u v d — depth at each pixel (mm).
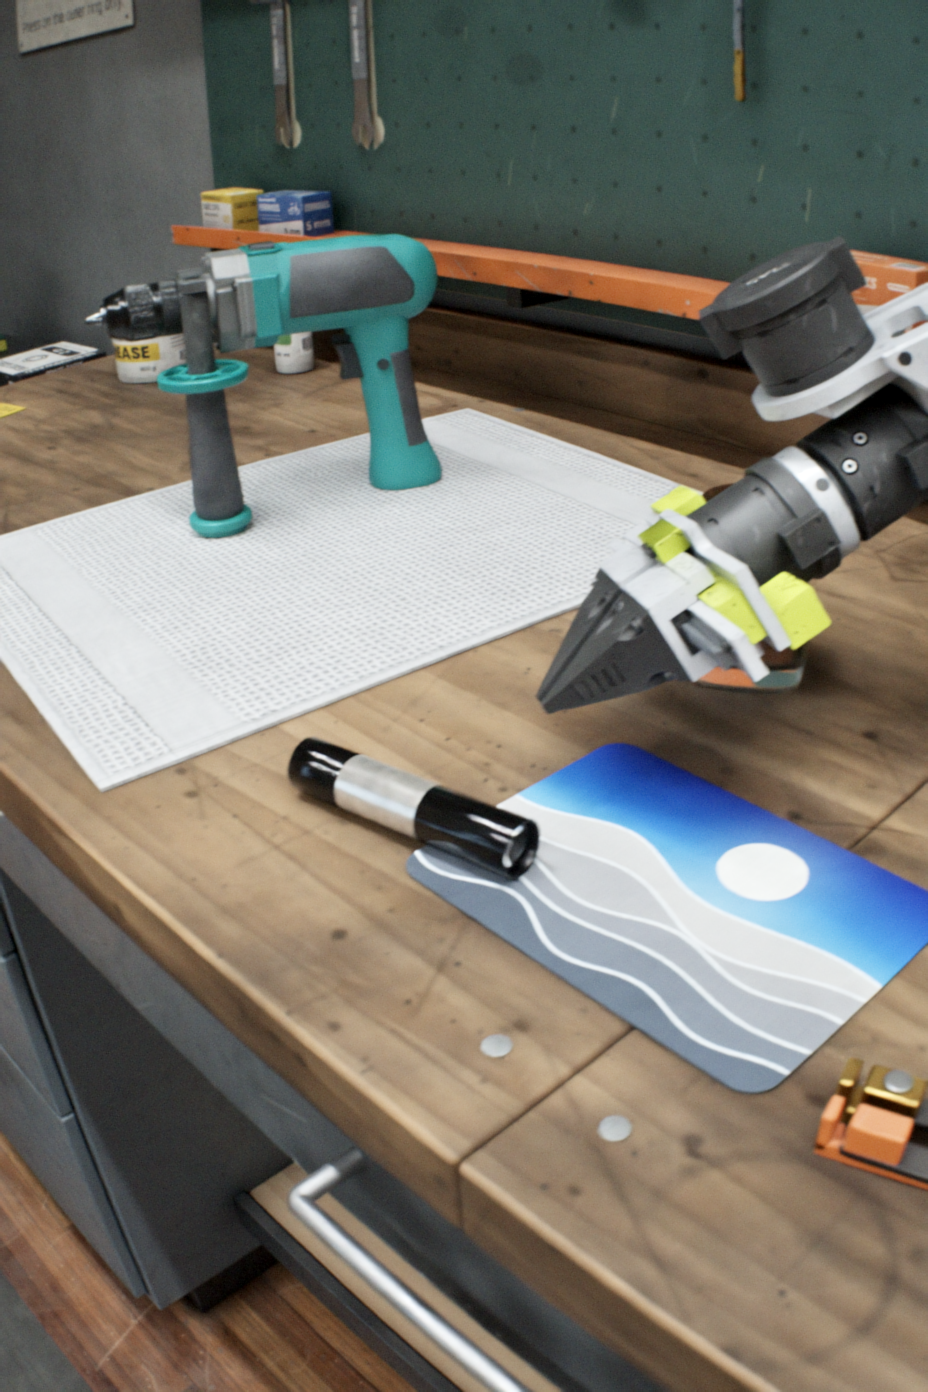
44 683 718
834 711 660
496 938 513
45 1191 1441
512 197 1130
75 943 740
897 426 526
